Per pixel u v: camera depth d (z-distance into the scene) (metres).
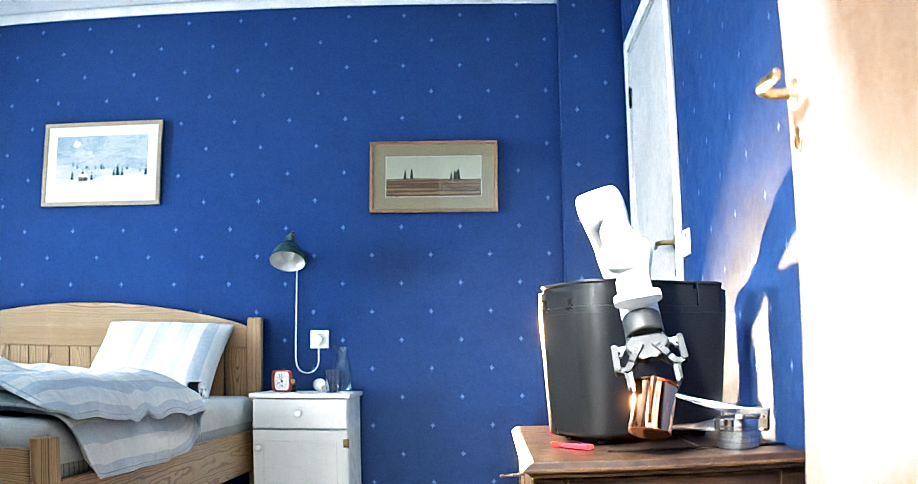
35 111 4.151
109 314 3.976
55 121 4.149
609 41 4.215
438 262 4.147
